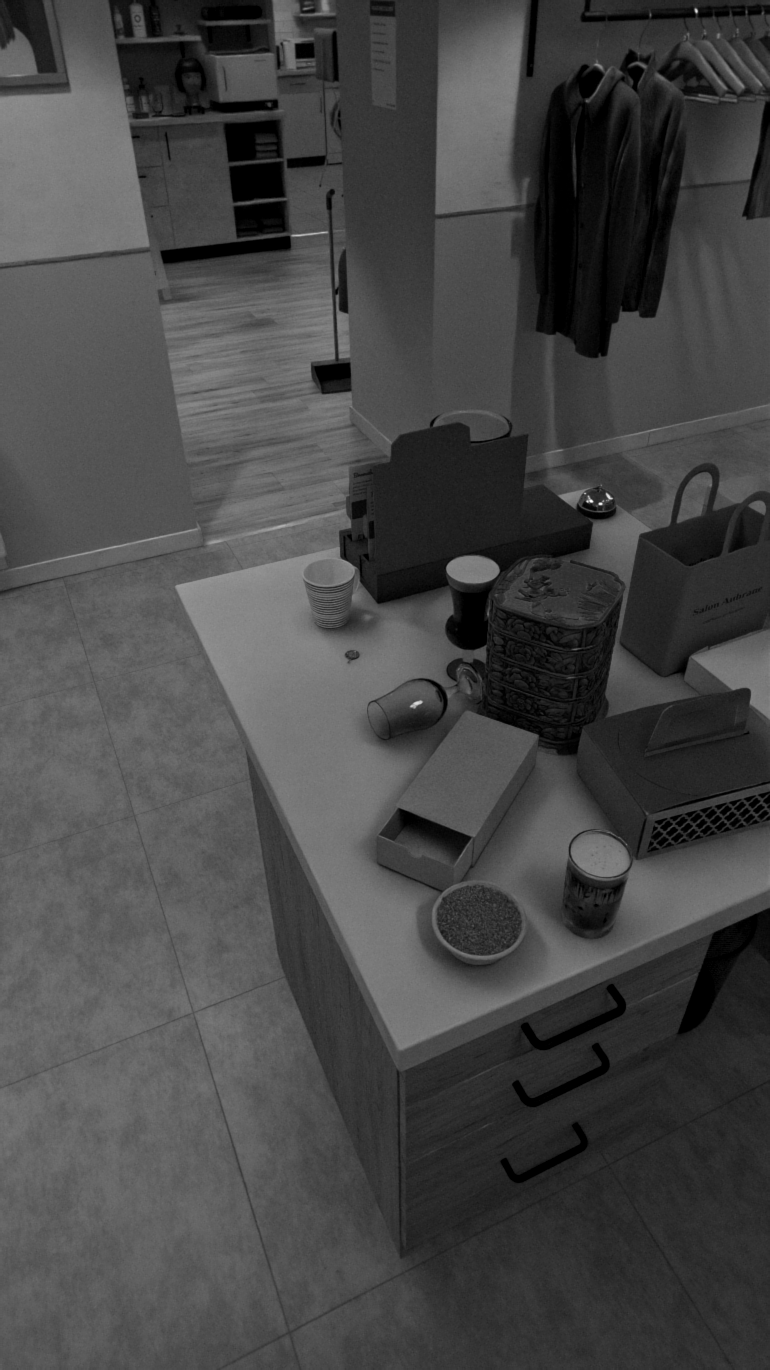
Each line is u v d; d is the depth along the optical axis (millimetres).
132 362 2829
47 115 2376
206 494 3629
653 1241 1471
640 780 1143
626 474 3718
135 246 2644
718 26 2994
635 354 3630
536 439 3668
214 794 2292
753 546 1373
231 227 6595
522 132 2925
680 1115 1632
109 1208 1523
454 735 1263
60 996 1842
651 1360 1345
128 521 3132
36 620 2930
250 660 1510
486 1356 1352
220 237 6603
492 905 1059
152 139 6070
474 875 1142
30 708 2575
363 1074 1297
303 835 1200
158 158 6148
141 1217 1511
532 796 1251
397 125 3035
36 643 2828
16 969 1894
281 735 1359
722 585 1392
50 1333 1383
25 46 2268
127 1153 1594
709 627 1440
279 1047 1747
